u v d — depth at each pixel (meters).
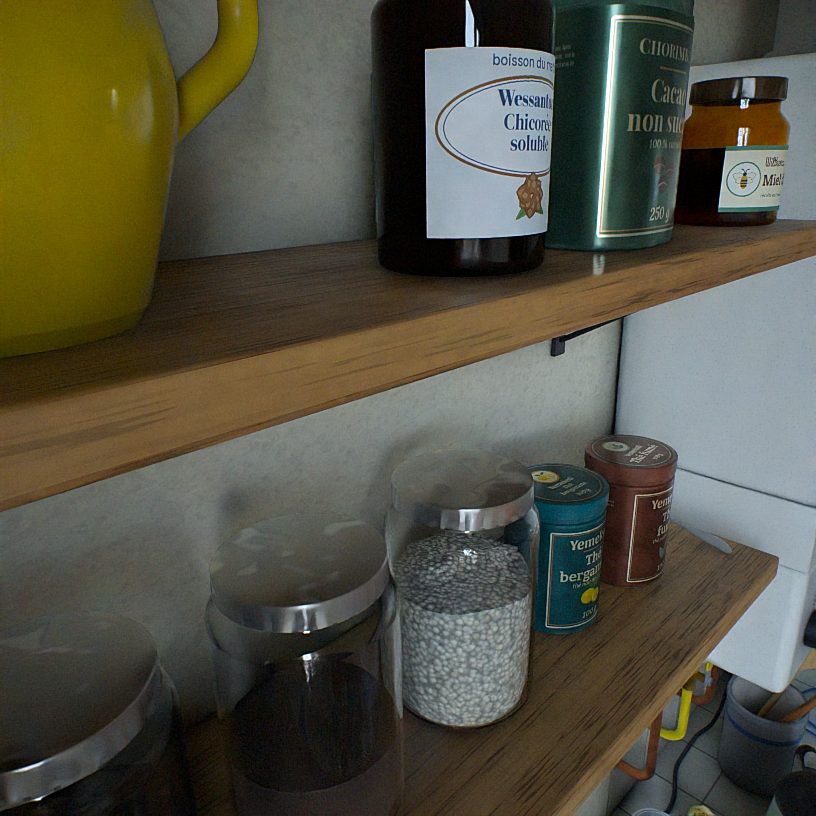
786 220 0.542
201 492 0.417
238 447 0.429
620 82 0.338
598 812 1.025
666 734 1.036
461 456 0.456
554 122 0.358
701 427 0.699
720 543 0.637
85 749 0.233
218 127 0.373
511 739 0.433
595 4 0.330
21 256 0.164
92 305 0.184
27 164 0.156
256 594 0.311
